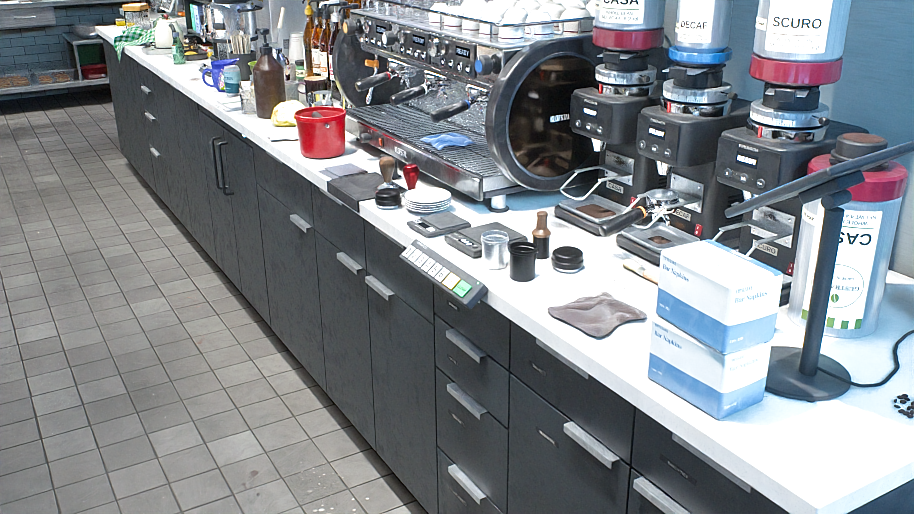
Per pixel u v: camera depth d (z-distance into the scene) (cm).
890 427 129.8
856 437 127.5
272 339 355.7
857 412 133.6
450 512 225.3
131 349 349.0
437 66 231.4
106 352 346.8
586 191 234.8
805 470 120.4
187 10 460.8
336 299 268.5
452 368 206.8
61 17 791.2
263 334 359.8
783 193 122.4
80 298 394.0
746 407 134.2
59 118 720.8
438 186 240.1
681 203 187.0
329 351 284.8
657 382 141.6
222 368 334.0
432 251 193.3
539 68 204.1
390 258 225.6
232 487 266.4
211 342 353.7
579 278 181.5
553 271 185.0
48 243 457.9
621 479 155.6
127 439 291.0
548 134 211.6
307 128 261.9
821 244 133.1
